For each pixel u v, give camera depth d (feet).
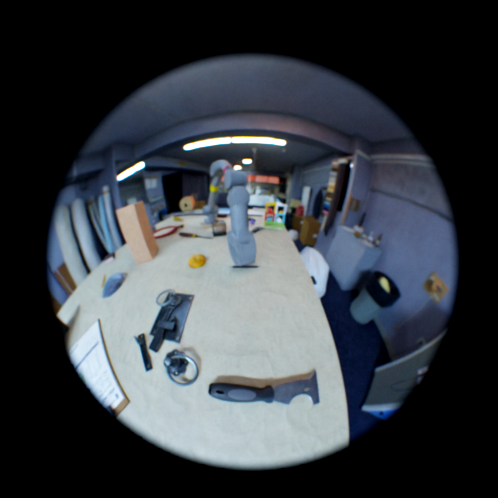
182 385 0.381
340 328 3.046
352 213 4.418
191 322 0.806
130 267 1.228
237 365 0.585
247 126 2.969
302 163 10.414
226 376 0.514
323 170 7.071
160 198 8.734
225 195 18.956
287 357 0.635
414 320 1.124
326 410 0.261
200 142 5.518
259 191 11.052
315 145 3.602
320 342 0.703
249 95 1.487
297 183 12.503
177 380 0.416
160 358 0.502
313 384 0.425
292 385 0.442
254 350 0.682
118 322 0.573
